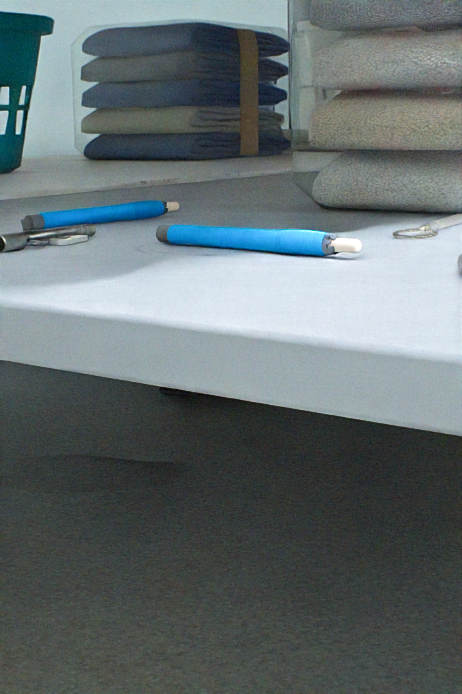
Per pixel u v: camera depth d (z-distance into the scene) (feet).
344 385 1.139
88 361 1.351
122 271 1.671
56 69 13.123
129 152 5.996
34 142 12.969
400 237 2.036
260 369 1.199
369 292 1.435
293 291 1.454
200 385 1.252
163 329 1.271
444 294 1.410
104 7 13.653
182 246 1.980
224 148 6.067
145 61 5.891
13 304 1.416
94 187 3.854
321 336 1.156
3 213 2.750
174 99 5.796
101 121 6.058
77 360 1.362
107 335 1.325
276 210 2.698
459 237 2.051
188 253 1.877
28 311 1.399
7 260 1.826
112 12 13.775
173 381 1.275
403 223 2.329
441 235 2.089
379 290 1.450
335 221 2.396
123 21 13.951
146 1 14.252
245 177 4.171
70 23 13.224
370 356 1.114
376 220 2.404
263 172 4.657
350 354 1.128
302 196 3.148
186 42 5.708
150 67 5.836
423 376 1.083
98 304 1.378
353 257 1.789
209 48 5.832
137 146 5.977
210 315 1.289
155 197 3.206
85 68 6.122
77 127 13.505
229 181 3.932
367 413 1.128
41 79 12.950
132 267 1.714
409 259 1.753
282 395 1.187
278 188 3.510
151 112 5.961
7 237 1.926
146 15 14.281
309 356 1.158
